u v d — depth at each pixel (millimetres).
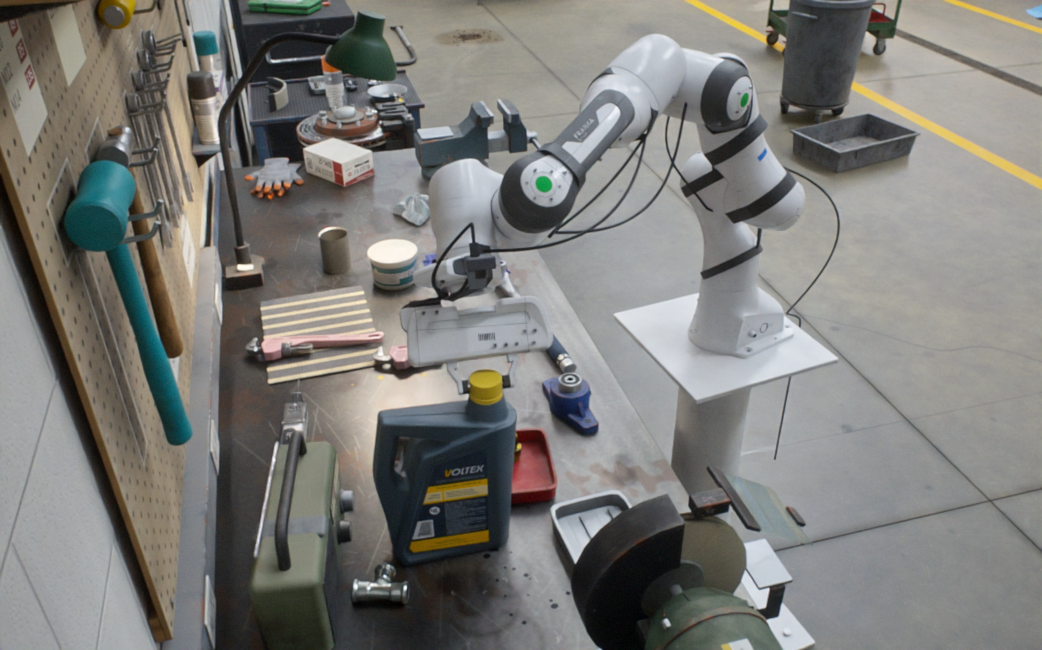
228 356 1762
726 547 1046
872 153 4779
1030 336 3394
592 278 3811
